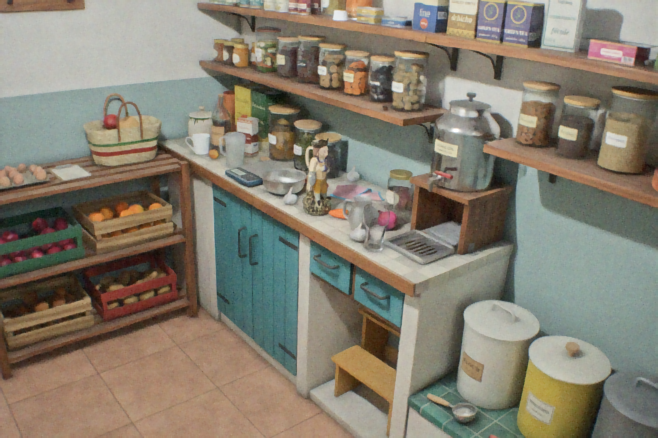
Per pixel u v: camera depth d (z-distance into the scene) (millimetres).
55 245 2734
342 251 2097
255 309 2810
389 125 2535
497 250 2108
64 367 2746
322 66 2482
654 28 1615
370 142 2653
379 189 2631
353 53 2348
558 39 1679
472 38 1855
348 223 2267
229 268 2927
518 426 1919
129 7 2844
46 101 2745
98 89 2885
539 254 2093
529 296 2167
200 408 2549
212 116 2985
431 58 2275
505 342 1883
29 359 2783
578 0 1614
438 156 2023
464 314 2008
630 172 1605
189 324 3144
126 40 2891
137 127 2796
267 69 2840
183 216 2973
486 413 1986
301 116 3009
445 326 2066
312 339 2531
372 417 2486
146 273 3270
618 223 1835
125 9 2835
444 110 2244
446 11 1948
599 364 1774
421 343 2004
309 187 2289
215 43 3069
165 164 2901
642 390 1636
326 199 2347
